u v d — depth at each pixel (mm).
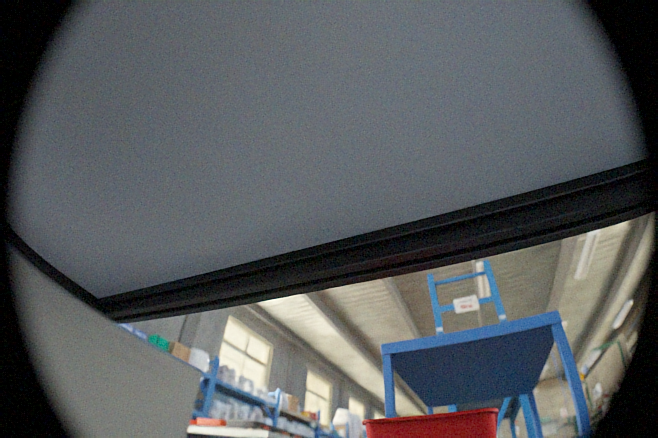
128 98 265
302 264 414
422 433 429
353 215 366
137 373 132
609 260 5405
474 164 302
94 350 116
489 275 2120
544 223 295
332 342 8802
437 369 1059
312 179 328
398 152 297
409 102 259
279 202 356
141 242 431
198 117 279
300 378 8375
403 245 350
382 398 13706
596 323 7255
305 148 299
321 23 217
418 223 360
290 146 299
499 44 217
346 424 8870
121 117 280
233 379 5124
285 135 290
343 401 10388
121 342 129
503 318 1901
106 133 294
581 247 5145
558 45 210
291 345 8313
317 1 206
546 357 973
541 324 788
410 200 343
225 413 4714
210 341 5736
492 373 1095
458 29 213
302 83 252
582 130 261
